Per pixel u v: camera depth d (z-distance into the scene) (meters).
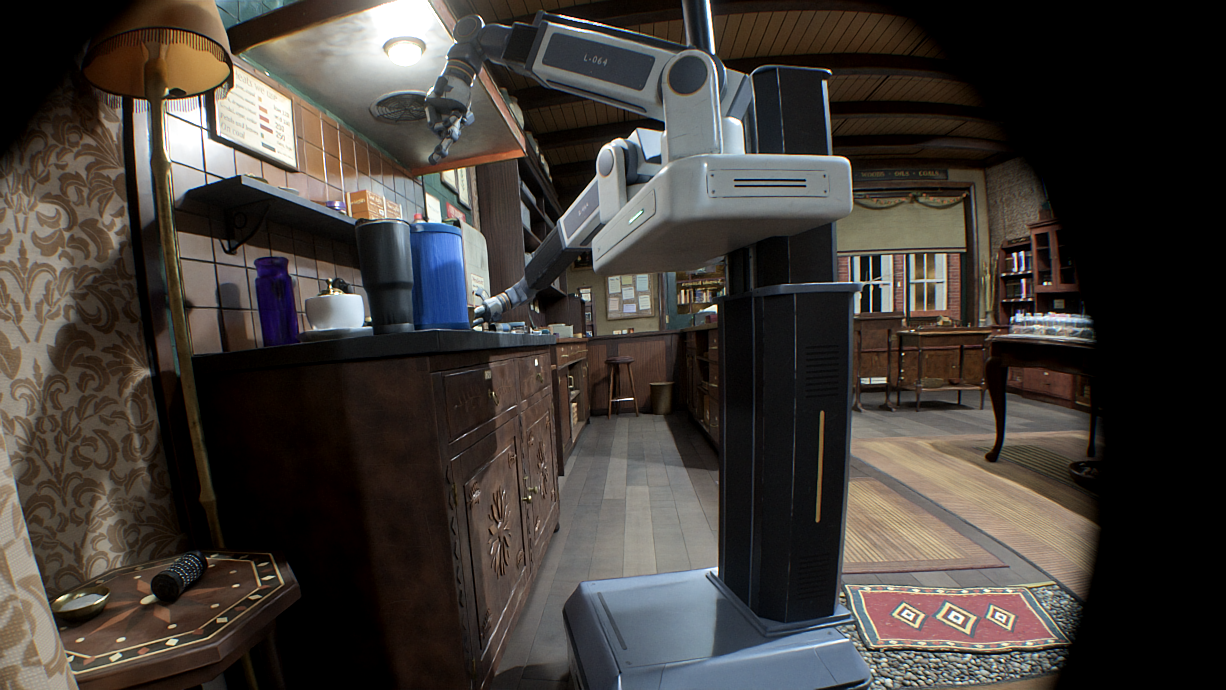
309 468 1.019
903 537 1.933
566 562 2.040
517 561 1.522
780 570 0.974
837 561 0.966
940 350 5.807
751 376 0.972
